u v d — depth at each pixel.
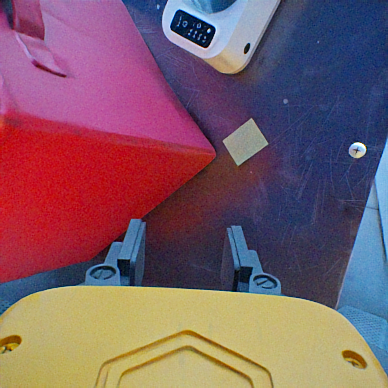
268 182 0.434
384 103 0.377
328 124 0.401
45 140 0.246
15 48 0.255
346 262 0.398
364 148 0.384
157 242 0.513
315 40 0.405
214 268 0.472
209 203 0.472
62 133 0.250
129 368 0.083
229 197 0.458
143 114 0.351
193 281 0.487
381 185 1.047
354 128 0.390
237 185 0.453
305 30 0.410
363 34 0.384
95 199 0.368
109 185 0.357
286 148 0.423
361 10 0.385
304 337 0.098
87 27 0.378
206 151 0.436
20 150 0.241
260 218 0.440
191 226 0.486
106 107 0.303
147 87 0.409
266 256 0.439
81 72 0.307
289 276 0.427
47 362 0.084
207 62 0.413
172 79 0.491
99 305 0.101
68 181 0.307
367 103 0.384
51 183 0.295
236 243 0.166
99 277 0.140
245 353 0.090
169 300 0.105
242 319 0.101
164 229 0.506
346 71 0.392
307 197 0.414
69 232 0.412
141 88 0.391
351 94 0.390
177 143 0.374
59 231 0.393
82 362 0.084
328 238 0.405
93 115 0.280
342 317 0.108
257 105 0.438
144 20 0.509
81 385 0.079
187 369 0.085
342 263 0.400
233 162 0.454
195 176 0.480
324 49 0.401
